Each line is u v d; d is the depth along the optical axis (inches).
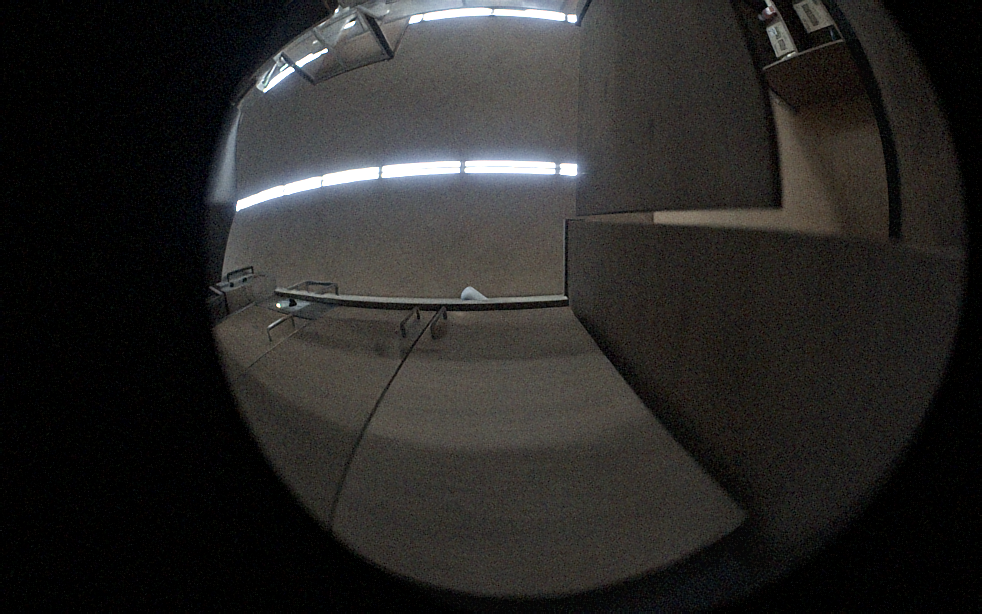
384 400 9.61
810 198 50.79
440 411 10.53
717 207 10.38
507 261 117.05
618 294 19.61
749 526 3.56
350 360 11.89
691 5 8.77
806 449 3.63
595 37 24.74
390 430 7.52
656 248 14.36
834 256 4.51
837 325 4.16
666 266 13.39
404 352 15.84
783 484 3.64
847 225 38.67
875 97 18.79
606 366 17.62
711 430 8.58
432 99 94.43
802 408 4.58
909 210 8.53
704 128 10.58
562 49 112.05
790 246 6.17
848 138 33.48
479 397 12.71
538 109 113.21
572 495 6.47
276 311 11.60
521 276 119.96
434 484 5.42
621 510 5.58
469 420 10.45
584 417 11.89
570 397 13.77
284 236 64.36
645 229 15.55
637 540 3.91
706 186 10.97
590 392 14.35
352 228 87.24
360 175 84.46
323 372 8.78
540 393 13.99
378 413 8.30
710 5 7.49
